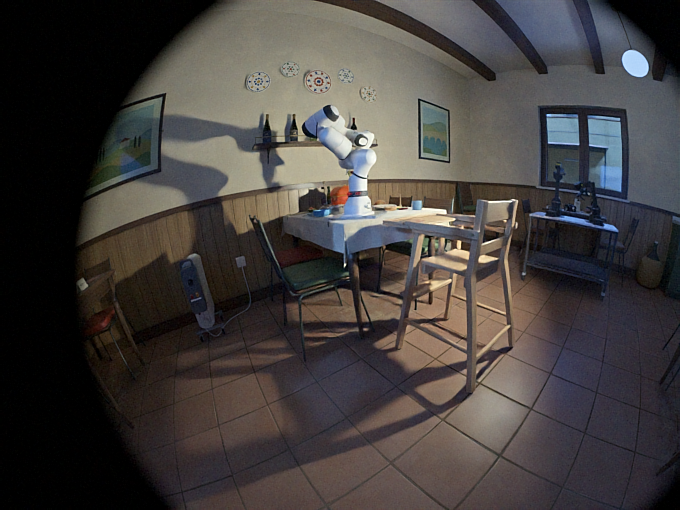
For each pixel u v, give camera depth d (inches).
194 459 19.54
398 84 92.49
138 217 37.40
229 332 56.93
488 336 57.86
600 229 64.67
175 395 30.56
